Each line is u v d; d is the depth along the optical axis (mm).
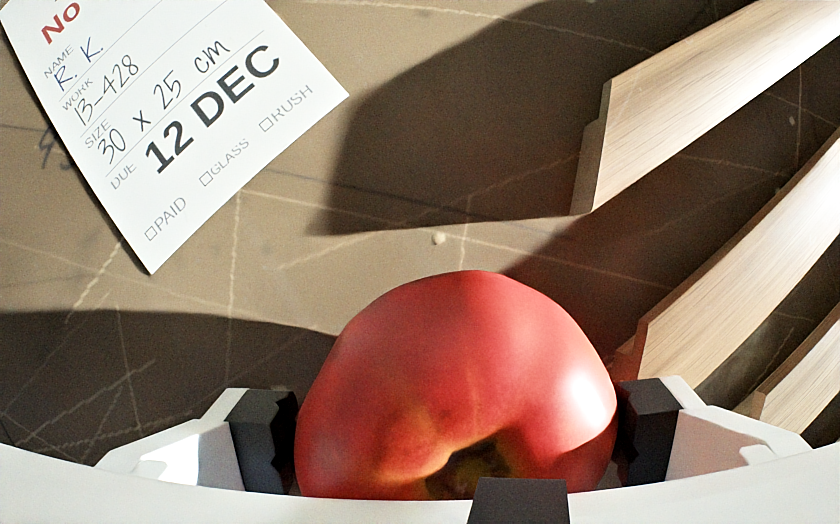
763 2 124
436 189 133
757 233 126
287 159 129
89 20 120
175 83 124
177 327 128
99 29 121
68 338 124
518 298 90
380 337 87
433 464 80
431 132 132
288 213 130
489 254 135
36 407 123
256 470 92
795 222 127
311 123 128
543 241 136
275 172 128
